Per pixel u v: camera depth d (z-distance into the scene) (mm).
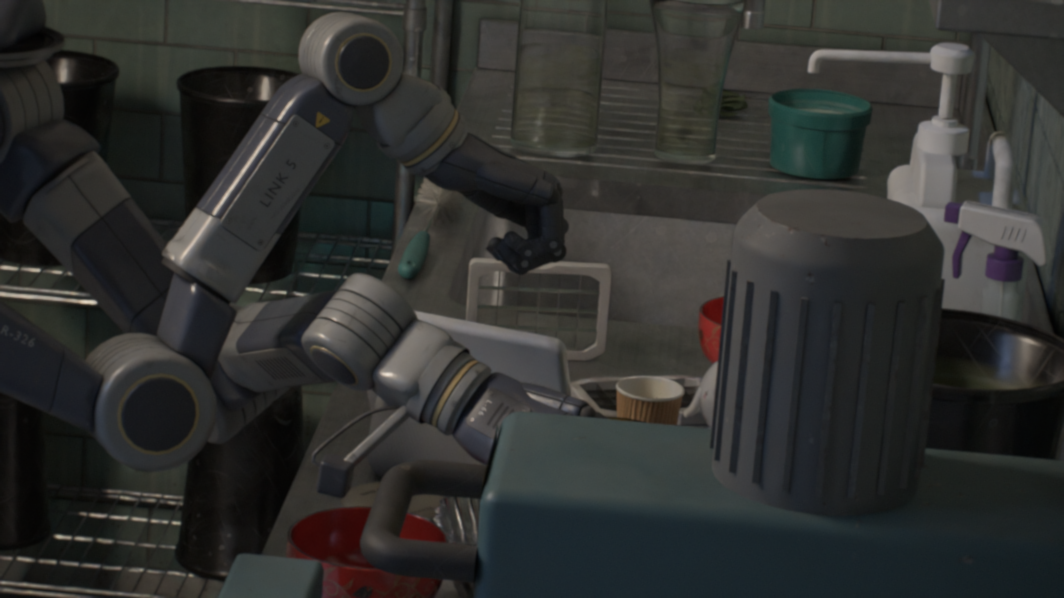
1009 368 2229
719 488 1701
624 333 2947
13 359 2082
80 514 4143
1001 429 2081
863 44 3984
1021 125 3331
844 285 1633
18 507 3984
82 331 4185
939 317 1697
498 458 1728
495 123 3725
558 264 2826
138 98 4080
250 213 2136
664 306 3542
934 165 2675
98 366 2141
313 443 2587
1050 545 1660
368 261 4005
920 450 1701
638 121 3778
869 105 3593
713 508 1672
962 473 1754
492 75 3975
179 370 2120
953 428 2078
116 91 4079
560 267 2825
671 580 1677
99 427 2107
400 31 4026
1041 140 3120
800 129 3549
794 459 1667
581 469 1715
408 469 1804
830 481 1668
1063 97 2077
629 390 2627
